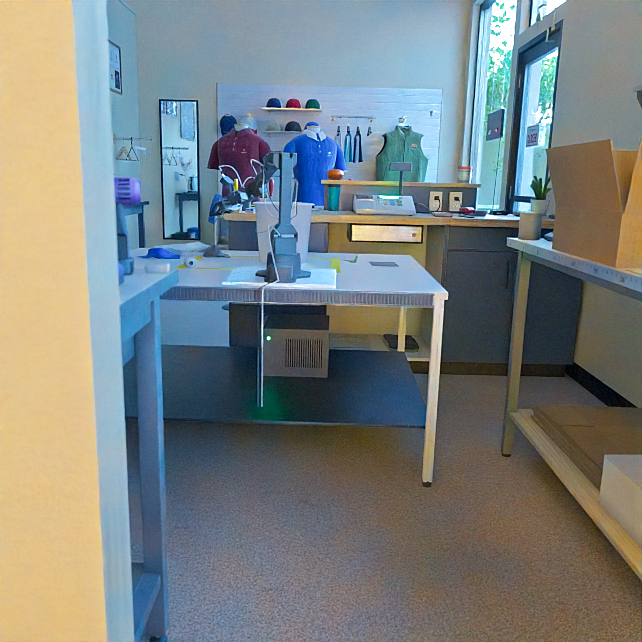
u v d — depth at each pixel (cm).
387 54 666.5
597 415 237.7
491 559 188.7
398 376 289.3
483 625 160.3
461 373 371.5
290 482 233.7
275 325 287.0
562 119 395.4
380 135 681.6
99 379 83.9
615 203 160.6
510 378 253.1
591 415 237.5
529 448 269.5
